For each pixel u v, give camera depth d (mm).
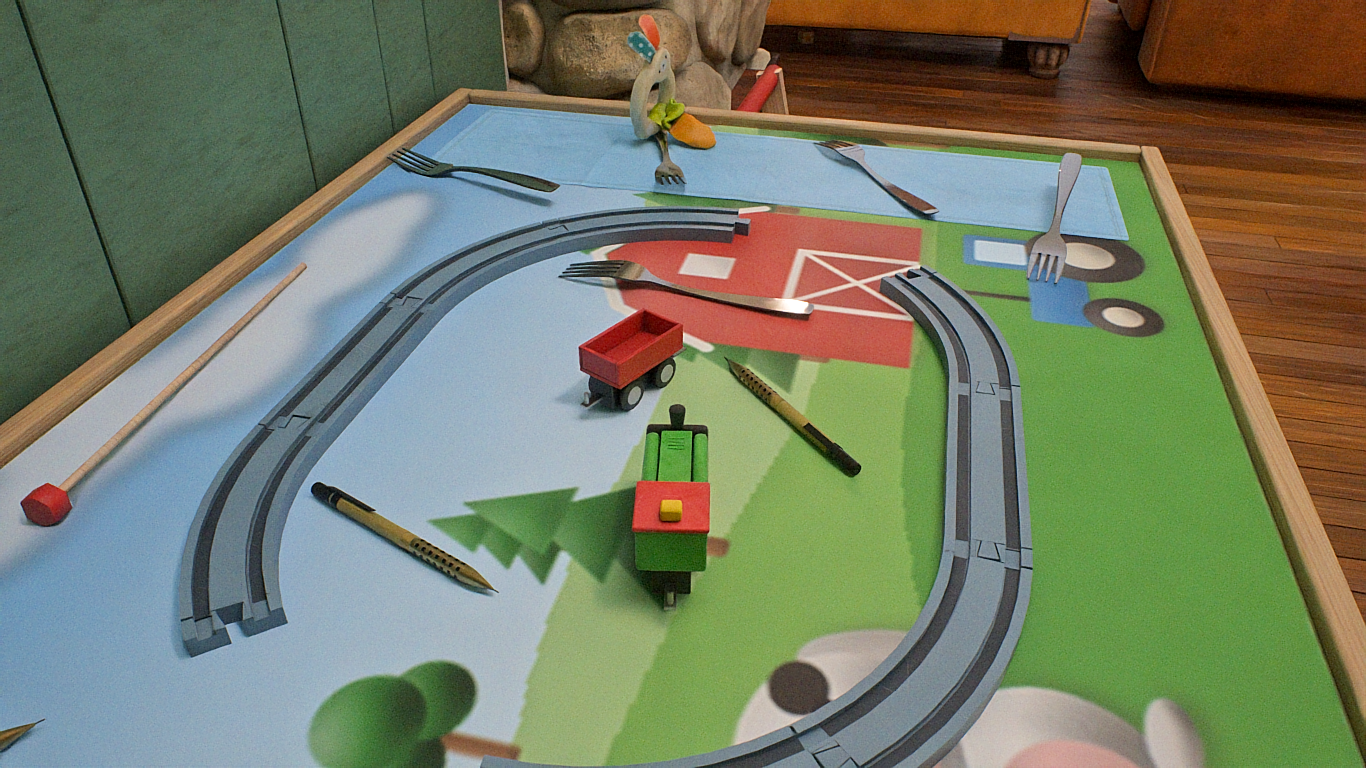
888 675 437
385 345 664
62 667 449
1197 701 436
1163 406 624
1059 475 567
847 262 787
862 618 477
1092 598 488
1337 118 2518
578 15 1234
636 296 740
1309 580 487
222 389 636
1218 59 2528
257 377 648
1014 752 415
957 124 2457
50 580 495
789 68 2841
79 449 583
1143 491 556
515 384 642
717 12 1316
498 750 415
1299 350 1585
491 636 467
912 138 1010
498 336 691
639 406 622
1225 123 2479
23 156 594
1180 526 532
